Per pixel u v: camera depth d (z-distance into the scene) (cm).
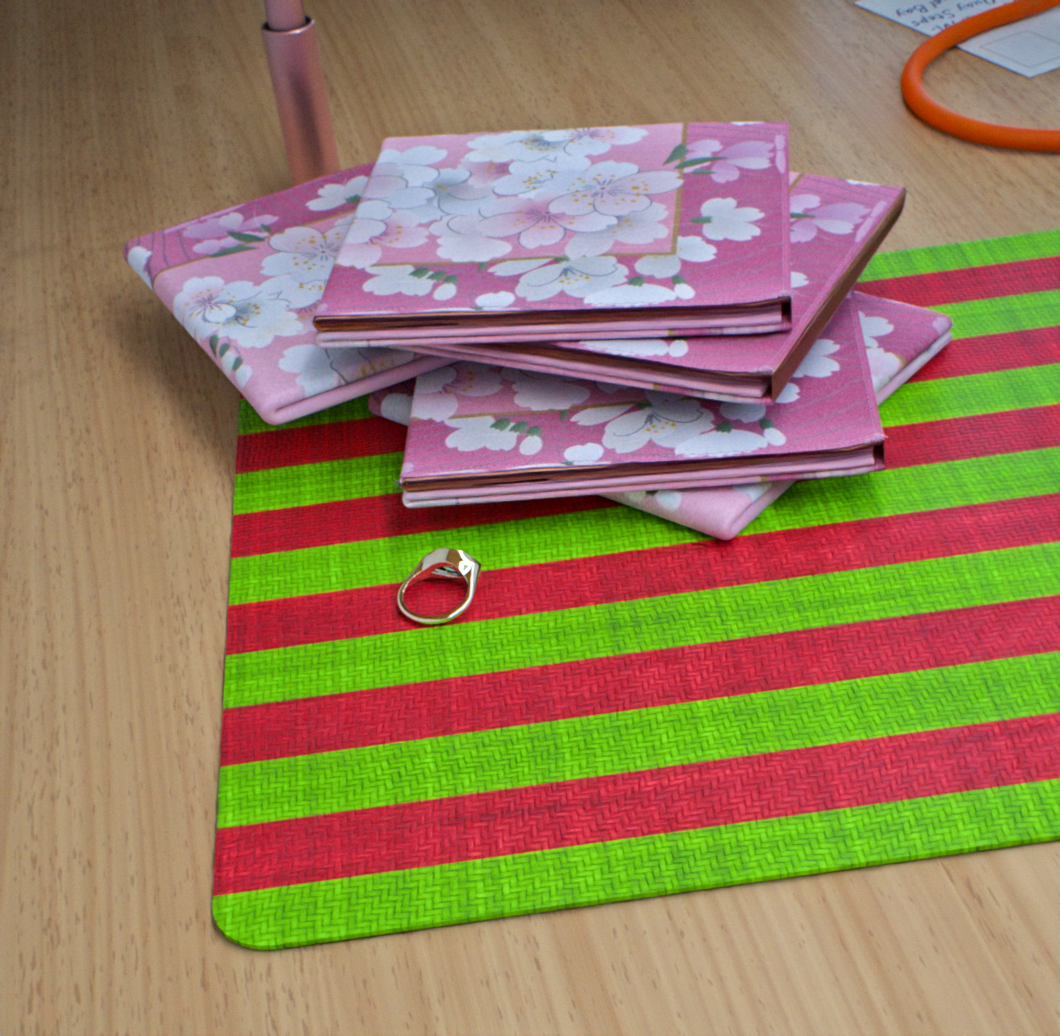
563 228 47.1
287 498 47.5
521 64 69.2
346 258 46.9
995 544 43.2
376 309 44.6
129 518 47.9
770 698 39.7
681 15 71.6
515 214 48.0
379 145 64.7
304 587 44.4
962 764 37.6
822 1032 33.0
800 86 65.3
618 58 68.8
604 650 41.5
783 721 39.1
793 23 69.9
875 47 67.3
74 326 56.3
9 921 37.0
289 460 48.9
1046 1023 32.6
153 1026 34.5
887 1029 32.9
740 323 43.6
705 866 36.0
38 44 75.7
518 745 39.3
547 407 46.0
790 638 41.2
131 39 75.1
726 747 38.6
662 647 41.4
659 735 39.1
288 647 42.7
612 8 72.8
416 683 41.2
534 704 40.3
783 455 43.6
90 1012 34.9
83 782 40.0
